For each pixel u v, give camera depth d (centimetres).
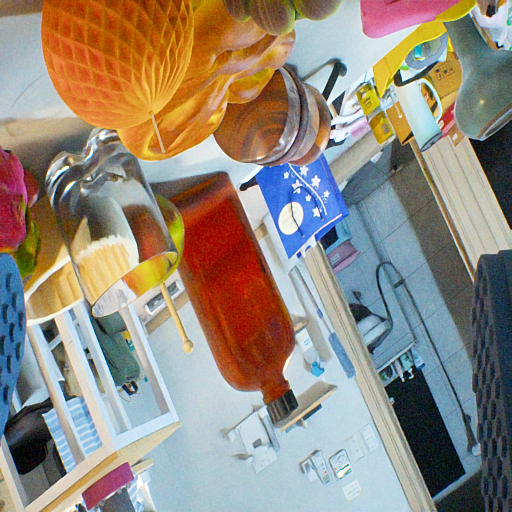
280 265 485.3
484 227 443.4
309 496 479.3
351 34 75.9
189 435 506.0
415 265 619.5
